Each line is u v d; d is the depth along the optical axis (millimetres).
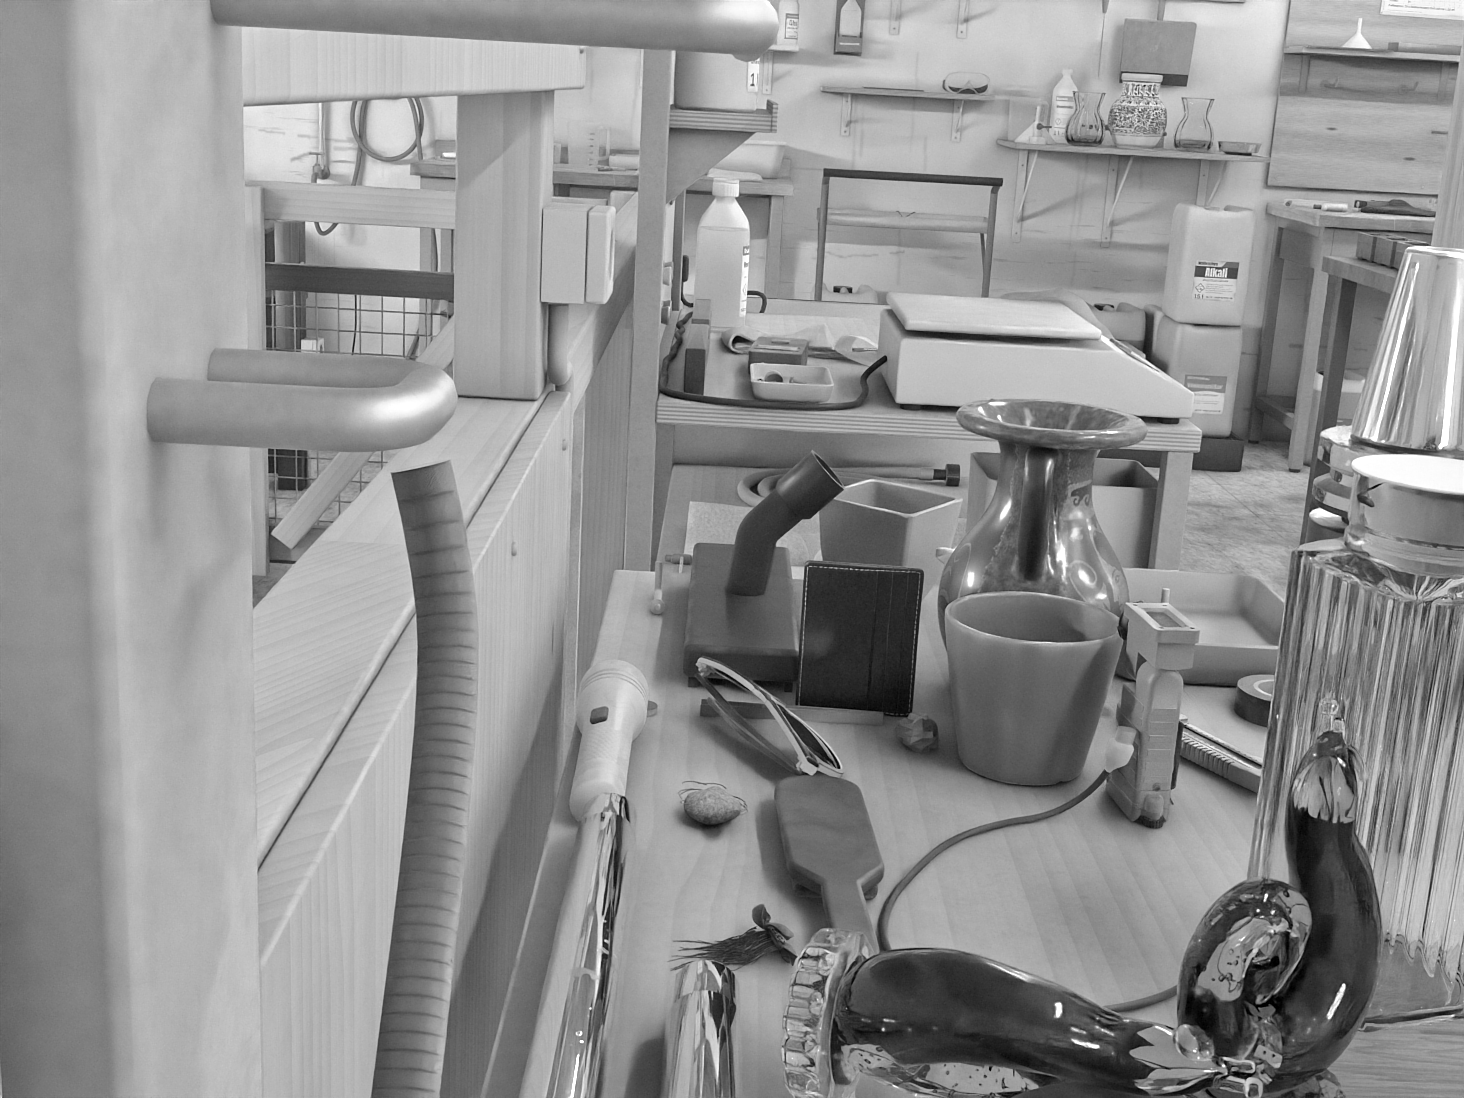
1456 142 3686
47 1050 220
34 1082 221
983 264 5921
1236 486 5792
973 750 1070
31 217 194
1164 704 999
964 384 1875
